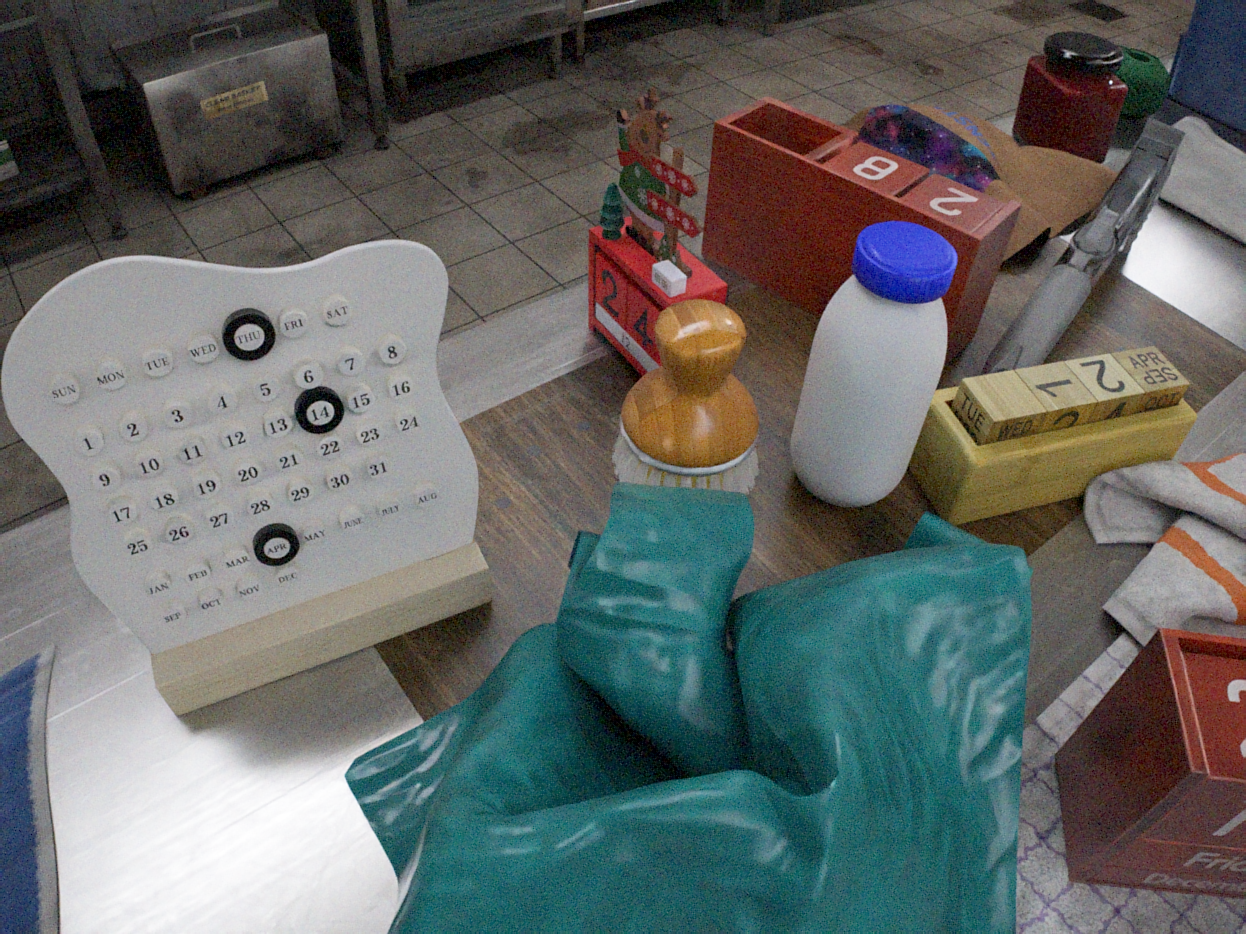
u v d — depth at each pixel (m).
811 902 0.249
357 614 0.399
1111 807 0.322
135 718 0.389
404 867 0.344
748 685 0.324
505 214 2.177
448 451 0.396
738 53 2.892
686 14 3.118
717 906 0.267
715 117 2.564
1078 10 3.420
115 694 0.397
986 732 0.331
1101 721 0.344
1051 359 0.577
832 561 0.460
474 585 0.423
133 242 2.076
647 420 0.459
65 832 0.352
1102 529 0.477
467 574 0.416
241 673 0.390
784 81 2.755
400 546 0.411
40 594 0.431
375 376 0.362
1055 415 0.448
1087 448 0.458
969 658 0.335
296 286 0.328
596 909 0.267
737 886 0.264
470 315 1.907
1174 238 0.691
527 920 0.263
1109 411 0.460
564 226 2.147
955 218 0.505
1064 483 0.477
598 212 2.194
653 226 0.497
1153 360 0.475
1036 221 0.648
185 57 2.089
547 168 2.334
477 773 0.305
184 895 0.338
